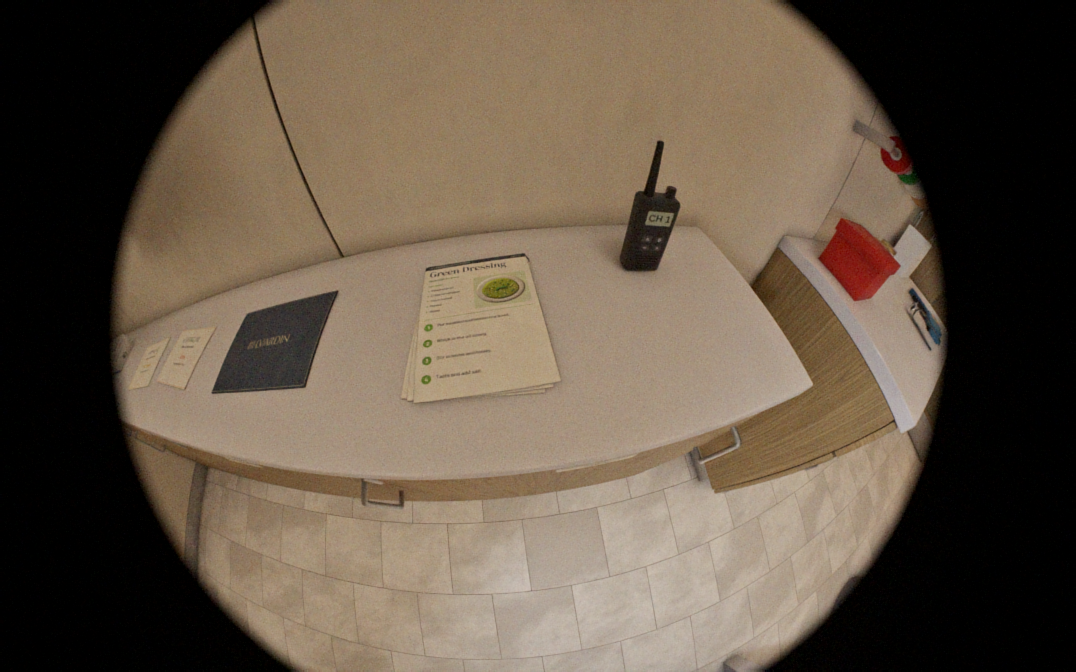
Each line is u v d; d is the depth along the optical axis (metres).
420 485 0.352
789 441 0.491
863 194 0.349
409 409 0.246
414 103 0.255
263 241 0.344
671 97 0.269
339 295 0.353
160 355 0.271
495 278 0.351
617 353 0.283
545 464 0.215
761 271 0.590
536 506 0.919
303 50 0.148
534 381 0.258
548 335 0.292
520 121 0.298
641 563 0.743
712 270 0.374
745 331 0.297
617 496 0.927
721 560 0.687
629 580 0.705
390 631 0.545
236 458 0.198
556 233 0.429
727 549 0.711
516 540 0.835
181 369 0.254
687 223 0.457
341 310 0.333
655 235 0.315
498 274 0.356
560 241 0.414
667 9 0.163
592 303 0.329
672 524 0.827
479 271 0.361
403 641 0.524
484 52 0.217
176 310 0.374
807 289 0.438
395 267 0.386
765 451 0.577
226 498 0.738
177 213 0.217
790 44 0.147
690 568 0.695
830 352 0.382
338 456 0.211
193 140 0.151
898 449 0.673
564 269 0.370
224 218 0.278
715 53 0.202
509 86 0.258
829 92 0.184
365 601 0.613
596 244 0.409
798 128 0.267
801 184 0.365
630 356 0.280
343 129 0.255
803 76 0.183
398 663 0.449
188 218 0.238
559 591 0.700
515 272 0.358
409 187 0.350
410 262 0.392
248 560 0.571
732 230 0.474
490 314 0.312
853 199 0.370
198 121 0.136
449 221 0.409
